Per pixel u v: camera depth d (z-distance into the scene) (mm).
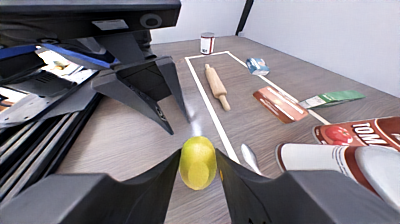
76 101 203
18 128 179
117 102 239
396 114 204
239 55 446
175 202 117
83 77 256
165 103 235
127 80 88
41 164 129
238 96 249
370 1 241
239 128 185
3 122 159
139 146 164
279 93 221
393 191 63
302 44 390
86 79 251
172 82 106
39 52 829
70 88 221
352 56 287
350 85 276
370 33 252
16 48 143
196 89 272
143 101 95
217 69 353
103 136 177
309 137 171
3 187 111
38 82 178
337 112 209
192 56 444
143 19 59
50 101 193
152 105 114
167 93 157
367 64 267
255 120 198
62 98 204
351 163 77
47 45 93
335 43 310
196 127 188
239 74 326
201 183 82
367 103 227
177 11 65
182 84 289
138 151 158
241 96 249
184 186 127
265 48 510
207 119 201
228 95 252
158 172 54
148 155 154
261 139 170
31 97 214
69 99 208
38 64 175
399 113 206
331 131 151
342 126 143
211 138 172
